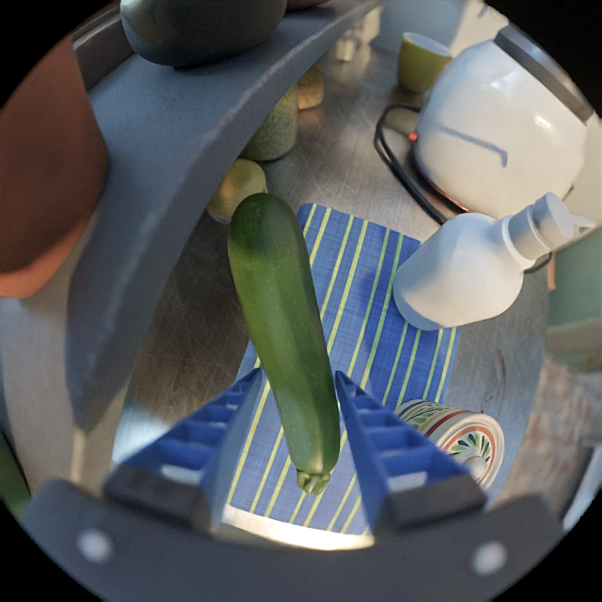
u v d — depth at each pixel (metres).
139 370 0.231
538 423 0.887
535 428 0.881
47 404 0.060
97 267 0.070
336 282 0.248
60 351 0.064
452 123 0.179
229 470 0.078
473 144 0.176
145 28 0.051
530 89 0.092
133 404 0.223
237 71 0.092
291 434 0.136
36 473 0.052
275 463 0.213
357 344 0.236
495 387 0.226
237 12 0.057
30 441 0.055
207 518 0.051
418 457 0.069
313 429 0.132
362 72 0.335
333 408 0.140
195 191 0.089
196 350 0.236
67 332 0.065
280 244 0.141
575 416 0.869
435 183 0.260
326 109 0.304
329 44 0.134
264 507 0.202
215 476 0.063
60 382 0.062
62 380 0.062
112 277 0.069
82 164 0.057
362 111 0.305
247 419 0.114
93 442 0.066
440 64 0.239
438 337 0.237
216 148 0.088
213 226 0.262
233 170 0.226
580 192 0.388
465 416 0.132
